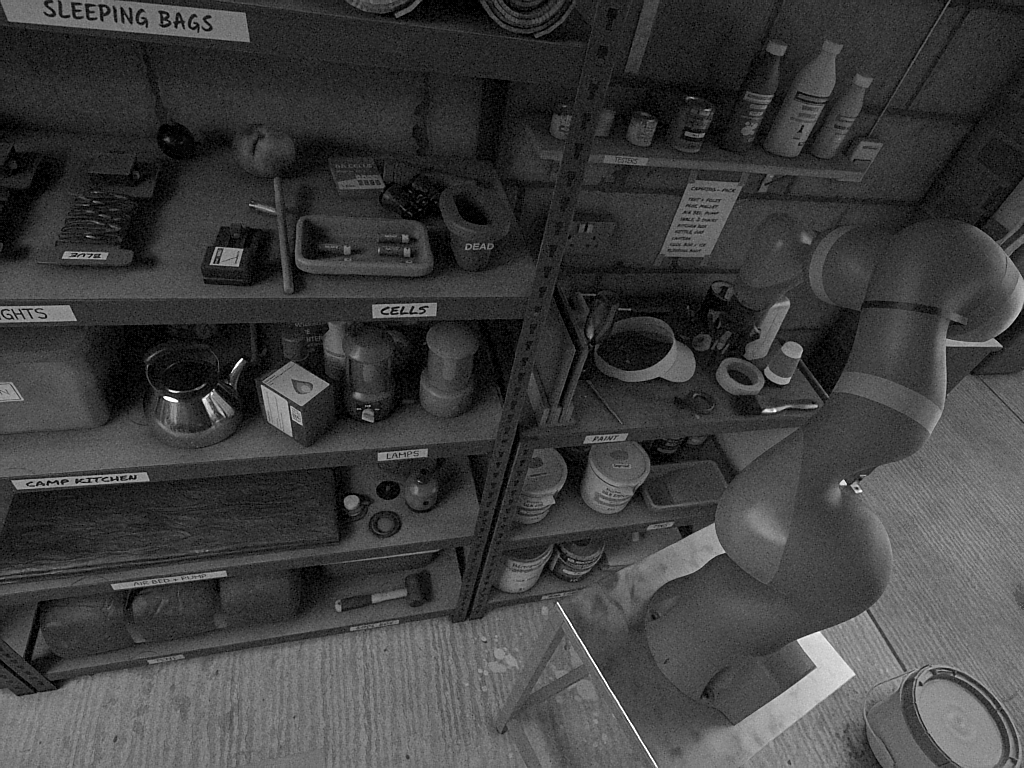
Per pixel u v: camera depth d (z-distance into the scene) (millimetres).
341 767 1563
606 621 1111
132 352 1195
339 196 1050
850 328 1899
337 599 1750
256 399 1175
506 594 1857
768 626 908
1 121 999
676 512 1723
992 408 3149
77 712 1536
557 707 1760
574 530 1619
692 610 1008
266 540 1341
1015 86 1409
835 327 1956
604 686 1044
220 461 1071
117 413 1096
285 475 1461
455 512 1530
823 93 1192
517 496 1398
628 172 1355
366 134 1155
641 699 1029
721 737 1011
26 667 1439
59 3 557
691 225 1508
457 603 1765
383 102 1120
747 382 1490
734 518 842
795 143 1262
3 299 757
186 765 1505
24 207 877
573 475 1743
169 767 1496
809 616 854
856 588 786
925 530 2491
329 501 1435
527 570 1761
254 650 1711
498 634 1871
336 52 641
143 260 849
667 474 1792
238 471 1101
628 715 1007
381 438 1169
